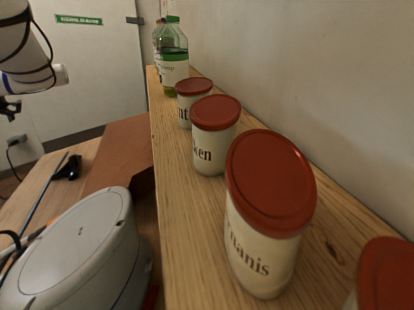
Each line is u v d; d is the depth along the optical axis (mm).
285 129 259
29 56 341
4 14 225
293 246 89
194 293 99
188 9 710
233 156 121
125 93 1553
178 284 102
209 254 117
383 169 152
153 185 504
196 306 95
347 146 178
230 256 110
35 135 1234
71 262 215
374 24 147
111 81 1446
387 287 61
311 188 98
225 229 121
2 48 283
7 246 375
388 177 149
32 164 1260
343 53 172
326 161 202
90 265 215
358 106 165
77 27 1206
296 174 109
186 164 194
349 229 138
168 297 97
